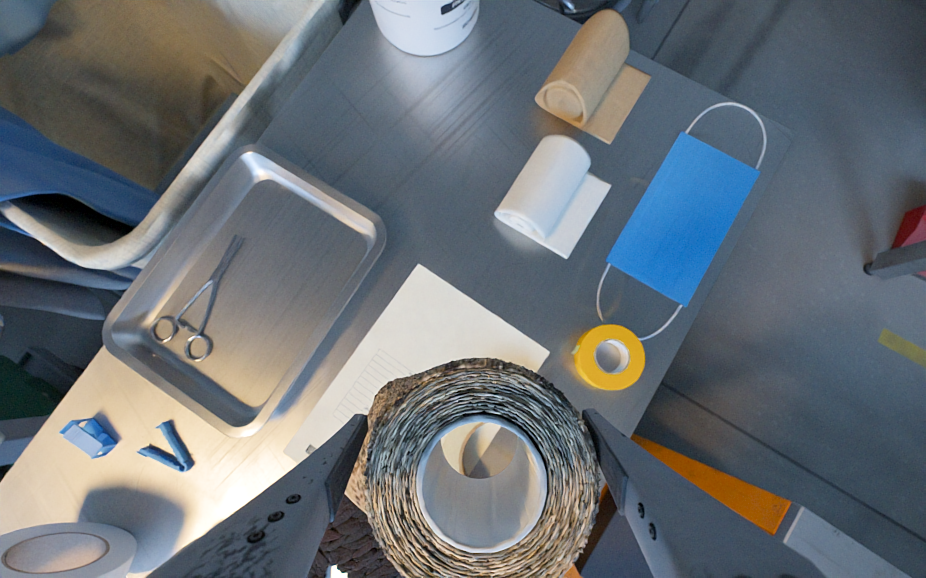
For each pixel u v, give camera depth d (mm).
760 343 1247
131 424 415
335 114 466
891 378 1218
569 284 425
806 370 1229
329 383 415
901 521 1153
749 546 83
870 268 1237
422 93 467
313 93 471
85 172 675
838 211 1308
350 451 128
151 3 971
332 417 409
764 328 1254
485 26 479
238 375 417
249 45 907
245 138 542
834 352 1235
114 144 1081
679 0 1454
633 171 443
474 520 140
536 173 408
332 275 431
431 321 422
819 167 1334
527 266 429
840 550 393
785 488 1176
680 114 452
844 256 1283
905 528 1150
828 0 1435
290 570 88
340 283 429
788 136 444
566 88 411
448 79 469
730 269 1288
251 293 431
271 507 98
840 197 1315
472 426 380
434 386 129
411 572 121
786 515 411
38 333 1325
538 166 411
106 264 475
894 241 1284
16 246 690
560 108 440
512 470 177
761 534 86
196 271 437
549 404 127
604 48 413
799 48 1408
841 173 1328
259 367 417
